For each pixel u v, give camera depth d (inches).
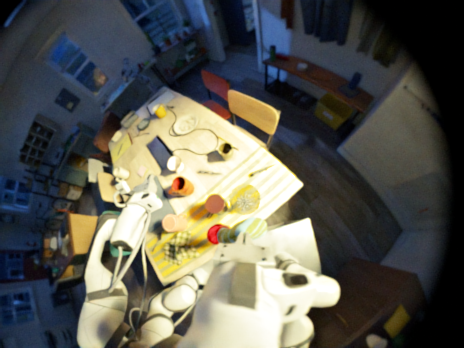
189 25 55.92
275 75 54.99
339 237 32.99
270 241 26.35
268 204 22.00
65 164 78.95
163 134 37.13
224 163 27.25
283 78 52.44
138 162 38.70
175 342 4.49
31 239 94.75
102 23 35.75
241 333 2.36
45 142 66.93
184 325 47.45
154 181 32.76
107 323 7.23
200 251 25.03
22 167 63.37
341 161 37.11
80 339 5.44
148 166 36.31
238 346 1.98
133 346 7.04
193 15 49.59
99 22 34.38
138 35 52.18
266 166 23.52
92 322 6.66
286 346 8.41
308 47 28.27
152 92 80.30
